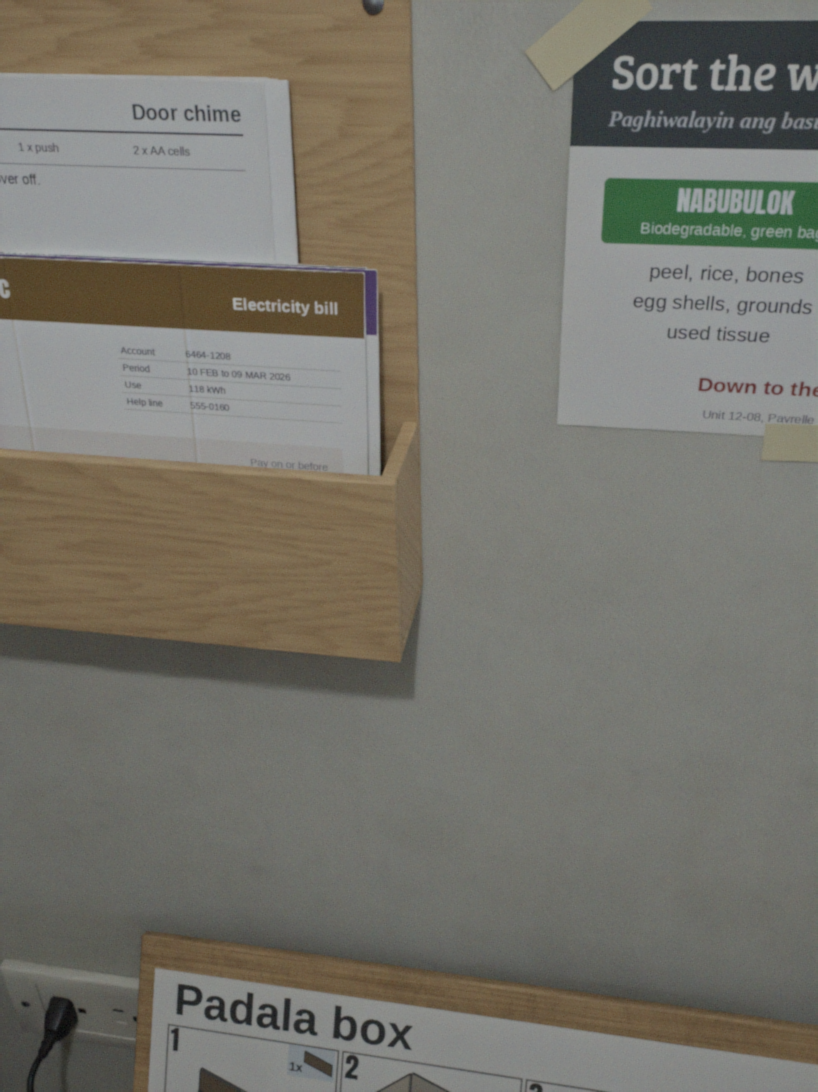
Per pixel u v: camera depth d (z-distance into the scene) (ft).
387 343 1.445
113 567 1.515
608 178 1.302
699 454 1.475
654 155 1.279
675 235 1.324
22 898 2.276
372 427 1.433
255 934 2.206
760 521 1.514
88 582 1.538
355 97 1.285
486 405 1.491
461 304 1.420
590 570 1.604
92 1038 2.471
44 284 1.411
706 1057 1.937
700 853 1.873
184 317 1.398
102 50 1.306
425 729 1.829
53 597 1.564
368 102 1.285
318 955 2.060
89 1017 2.432
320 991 2.045
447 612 1.690
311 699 1.836
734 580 1.571
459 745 1.835
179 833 2.079
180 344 1.415
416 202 1.359
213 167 1.327
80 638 1.852
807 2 1.172
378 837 1.990
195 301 1.386
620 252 1.347
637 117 1.260
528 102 1.274
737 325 1.370
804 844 1.821
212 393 1.438
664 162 1.282
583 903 1.991
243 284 1.365
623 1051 1.960
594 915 2.003
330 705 1.836
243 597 1.504
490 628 1.693
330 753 1.897
